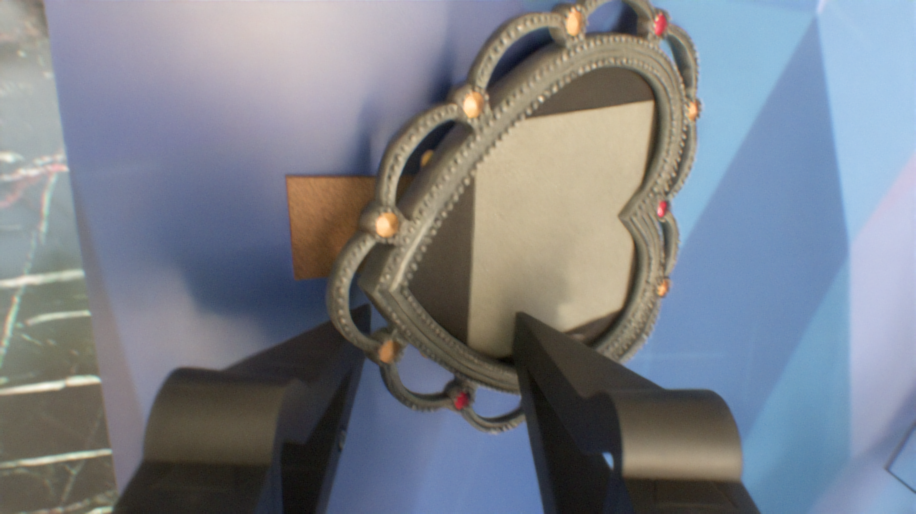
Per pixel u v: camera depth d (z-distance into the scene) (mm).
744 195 208
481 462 222
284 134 160
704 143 196
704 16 179
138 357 172
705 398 108
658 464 102
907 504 312
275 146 160
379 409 201
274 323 179
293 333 182
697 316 223
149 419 99
